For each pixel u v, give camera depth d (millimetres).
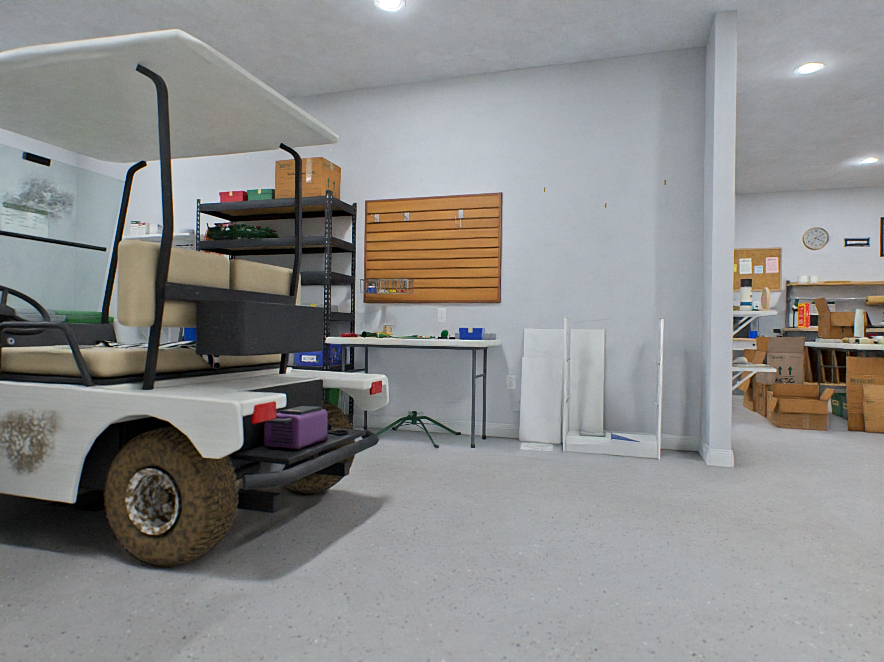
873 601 1731
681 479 3154
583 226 4183
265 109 2424
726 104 3509
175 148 2978
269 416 1875
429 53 4111
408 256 4578
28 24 3800
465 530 2293
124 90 2251
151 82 2173
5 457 2021
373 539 2179
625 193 4095
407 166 4606
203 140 2842
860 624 1592
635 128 4078
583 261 4181
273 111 2445
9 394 2017
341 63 4287
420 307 4564
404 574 1871
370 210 4682
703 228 3938
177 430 1930
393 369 4630
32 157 2737
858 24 3643
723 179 3511
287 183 4493
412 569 1911
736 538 2251
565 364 3832
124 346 2285
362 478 3070
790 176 7131
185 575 1838
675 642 1484
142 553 1876
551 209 4254
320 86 4700
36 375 2049
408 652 1418
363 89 4730
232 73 2089
